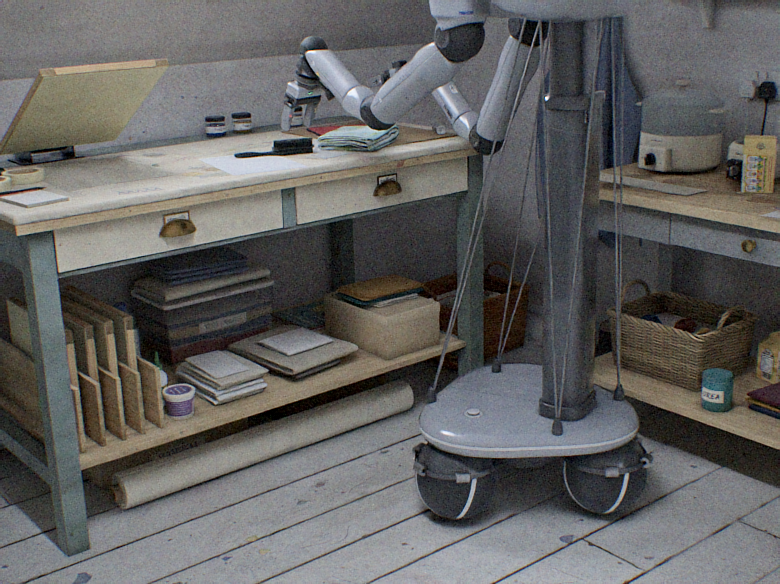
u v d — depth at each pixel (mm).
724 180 3066
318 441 3311
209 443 3082
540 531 2757
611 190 2976
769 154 2858
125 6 3124
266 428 3176
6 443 2934
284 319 3676
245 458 3107
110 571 2628
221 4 3326
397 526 2801
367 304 3405
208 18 3346
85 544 2717
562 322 2678
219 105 3571
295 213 2921
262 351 3256
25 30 3001
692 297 3562
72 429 2628
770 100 3197
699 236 2812
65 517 2665
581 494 2758
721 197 2854
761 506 2857
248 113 3515
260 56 3627
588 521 2799
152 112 3424
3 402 3077
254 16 3450
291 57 3710
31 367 2905
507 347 4006
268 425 3190
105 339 2810
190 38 3377
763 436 2795
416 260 4275
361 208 3058
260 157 3042
